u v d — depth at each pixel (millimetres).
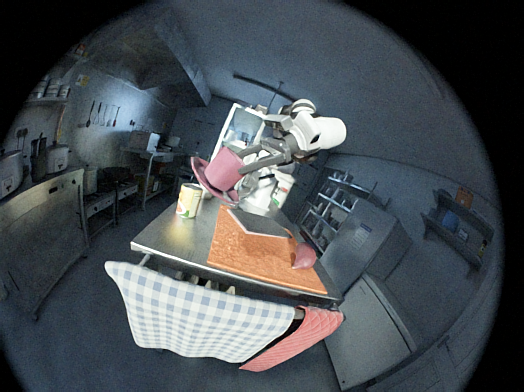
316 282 476
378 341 776
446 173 491
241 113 932
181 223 446
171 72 971
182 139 2770
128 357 631
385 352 668
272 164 278
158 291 254
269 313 312
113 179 1310
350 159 2326
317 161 3165
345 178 1941
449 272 526
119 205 1872
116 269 232
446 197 511
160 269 401
